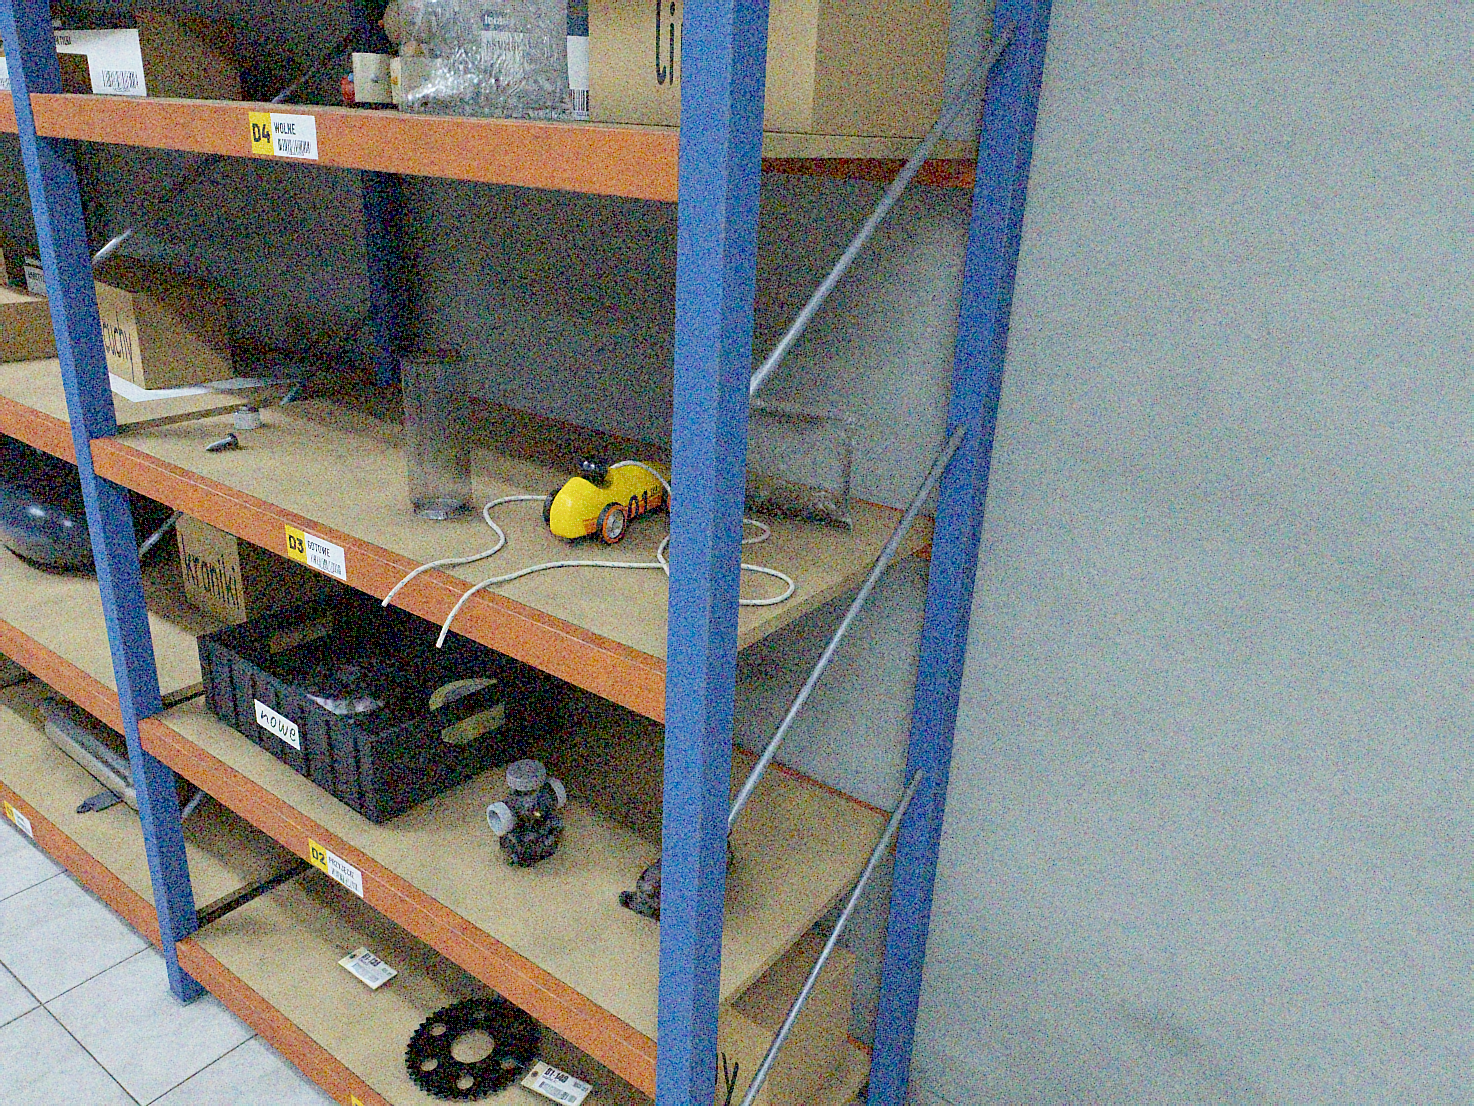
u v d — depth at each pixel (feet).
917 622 4.358
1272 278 3.285
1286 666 3.558
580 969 3.660
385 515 3.838
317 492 4.028
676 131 2.442
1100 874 4.167
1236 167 3.264
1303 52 3.088
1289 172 3.186
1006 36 3.297
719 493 2.591
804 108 3.021
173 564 6.634
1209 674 3.715
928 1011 4.864
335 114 3.031
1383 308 3.136
